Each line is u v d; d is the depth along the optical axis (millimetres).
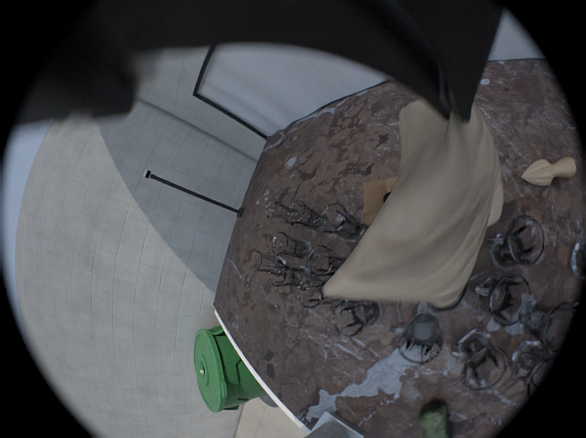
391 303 276
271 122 932
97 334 543
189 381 1034
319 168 582
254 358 488
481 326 130
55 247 393
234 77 632
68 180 480
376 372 228
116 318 714
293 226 581
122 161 805
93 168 636
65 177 456
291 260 532
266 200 790
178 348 1046
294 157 737
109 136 691
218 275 1381
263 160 1006
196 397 1029
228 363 772
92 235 656
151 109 893
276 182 778
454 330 165
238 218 983
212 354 775
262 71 577
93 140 596
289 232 587
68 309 393
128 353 703
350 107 565
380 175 393
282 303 494
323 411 244
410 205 51
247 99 771
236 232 938
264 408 1188
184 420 816
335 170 520
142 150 907
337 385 265
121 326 729
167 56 479
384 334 258
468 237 54
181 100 853
